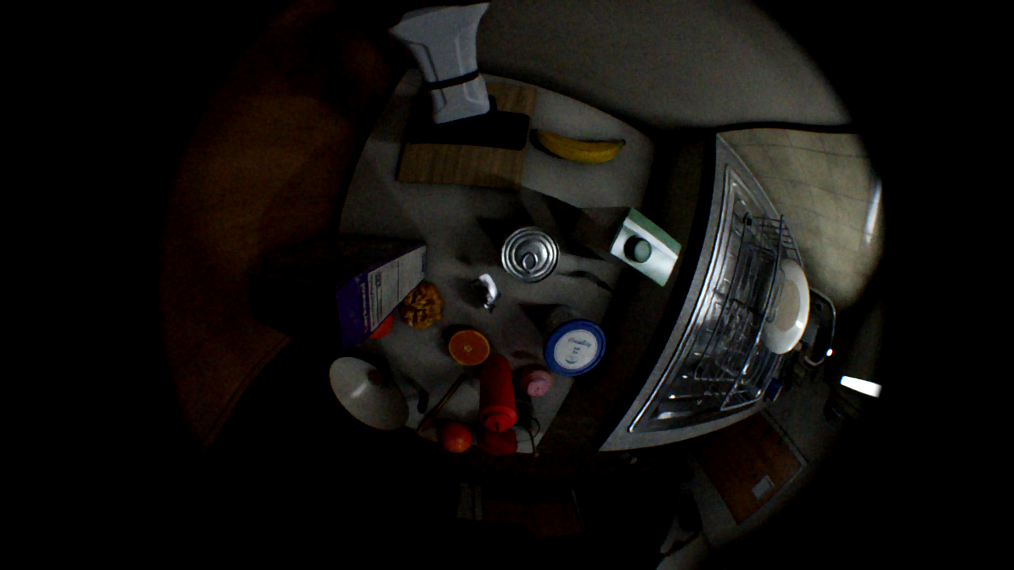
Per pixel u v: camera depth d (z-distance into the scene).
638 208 0.458
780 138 0.101
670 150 0.420
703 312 0.332
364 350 0.470
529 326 0.490
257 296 0.160
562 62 0.294
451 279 0.456
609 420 0.397
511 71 0.369
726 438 1.410
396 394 0.461
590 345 0.389
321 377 1.253
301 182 0.266
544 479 1.651
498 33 0.228
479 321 0.478
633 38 0.153
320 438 1.406
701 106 0.229
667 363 0.347
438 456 1.479
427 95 0.352
